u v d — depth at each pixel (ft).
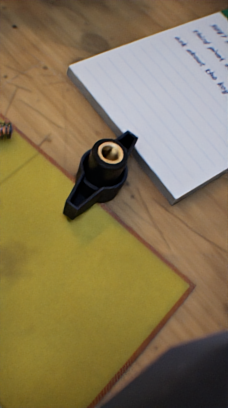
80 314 0.815
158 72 1.067
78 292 0.831
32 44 1.057
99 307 0.828
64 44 1.078
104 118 1.000
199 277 0.900
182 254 0.913
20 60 1.029
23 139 0.939
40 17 1.100
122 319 0.828
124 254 0.882
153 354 0.817
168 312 0.852
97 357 0.790
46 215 0.880
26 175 0.906
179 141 0.994
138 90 1.030
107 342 0.804
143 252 0.892
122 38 1.127
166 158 0.968
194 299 0.878
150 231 0.919
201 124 1.029
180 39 1.133
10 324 0.781
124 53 1.070
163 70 1.074
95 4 1.160
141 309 0.843
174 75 1.075
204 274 0.905
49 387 0.751
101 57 1.049
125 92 1.019
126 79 1.036
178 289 0.876
